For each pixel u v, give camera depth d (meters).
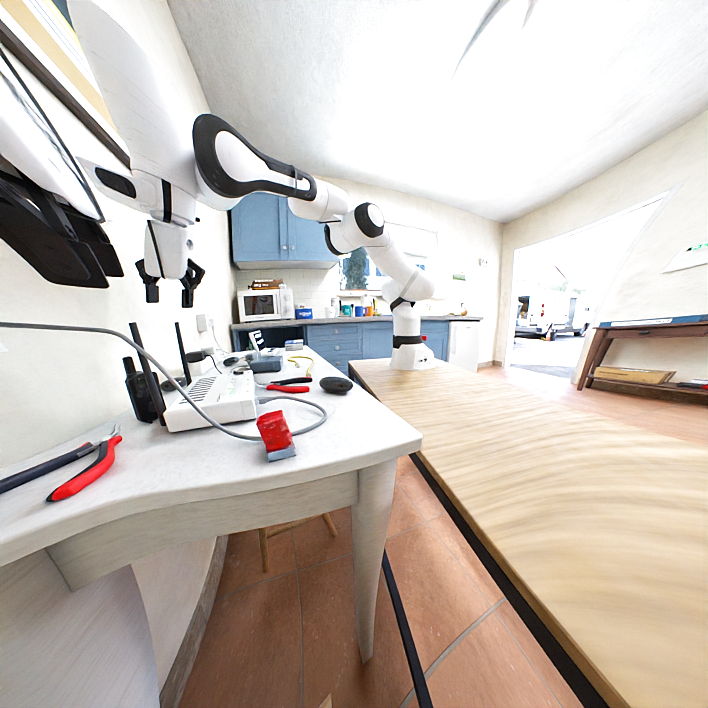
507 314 2.999
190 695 0.441
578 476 0.221
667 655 0.124
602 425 0.324
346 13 0.928
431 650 0.455
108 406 0.315
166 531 0.204
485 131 1.384
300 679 0.432
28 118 0.140
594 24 1.129
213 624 0.505
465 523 0.197
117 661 0.234
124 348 0.368
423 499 0.914
